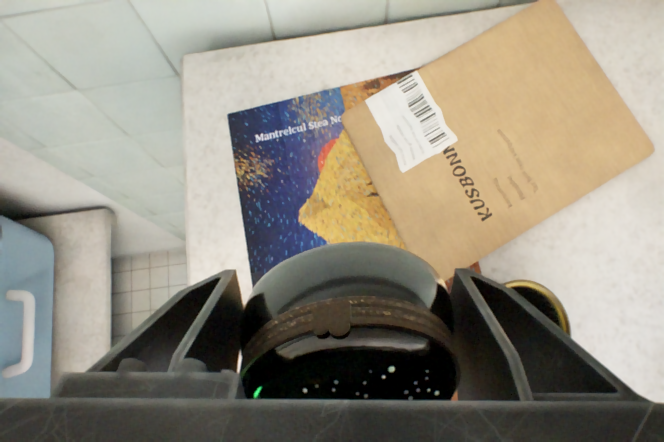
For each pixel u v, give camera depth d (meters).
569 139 0.355
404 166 0.359
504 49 0.375
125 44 0.415
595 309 0.333
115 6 0.370
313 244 0.355
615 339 0.328
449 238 0.345
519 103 0.364
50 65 0.434
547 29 0.376
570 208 0.349
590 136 0.355
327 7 0.400
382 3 0.404
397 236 0.352
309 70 0.386
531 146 0.356
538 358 0.100
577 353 0.090
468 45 0.377
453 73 0.373
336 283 0.103
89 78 0.457
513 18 0.380
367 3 0.401
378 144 0.364
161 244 1.158
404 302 0.101
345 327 0.092
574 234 0.345
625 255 0.339
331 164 0.367
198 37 0.418
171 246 1.190
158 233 1.056
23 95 0.471
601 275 0.337
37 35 0.391
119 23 0.389
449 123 0.364
